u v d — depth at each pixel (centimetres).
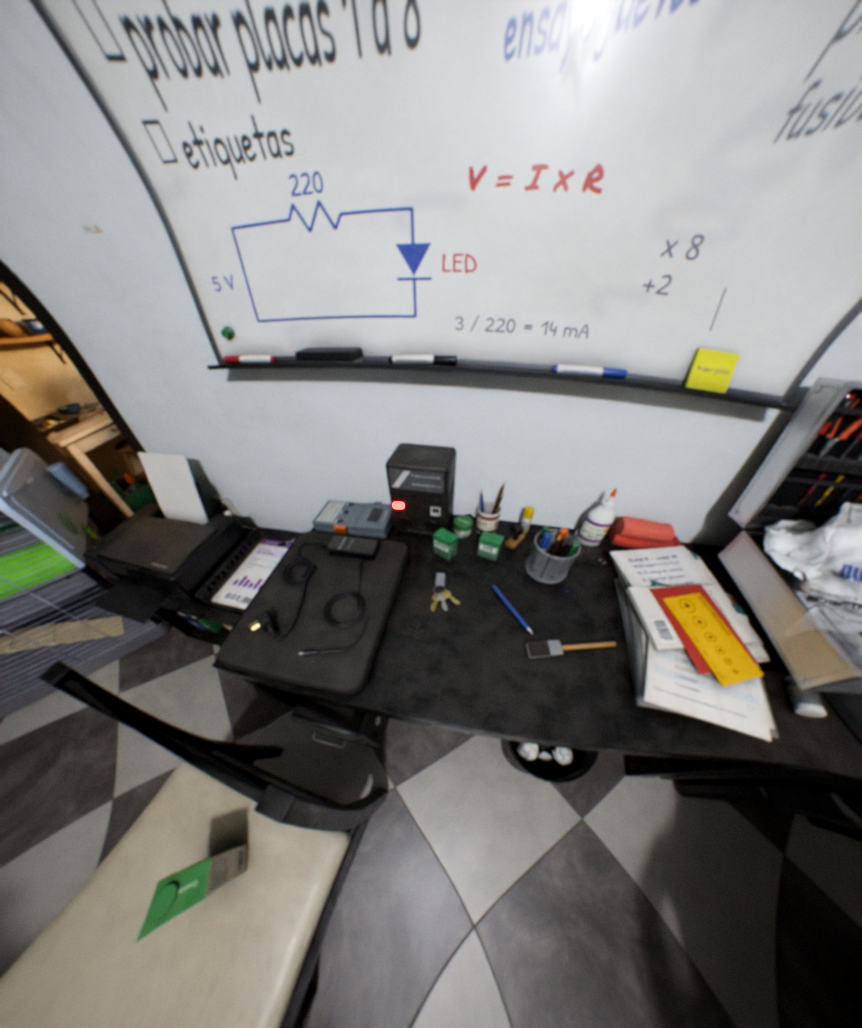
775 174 31.0
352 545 69.4
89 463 152.6
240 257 48.5
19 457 84.0
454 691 51.2
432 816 83.1
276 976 38.8
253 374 68.2
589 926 63.7
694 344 46.6
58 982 40.1
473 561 74.8
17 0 35.4
